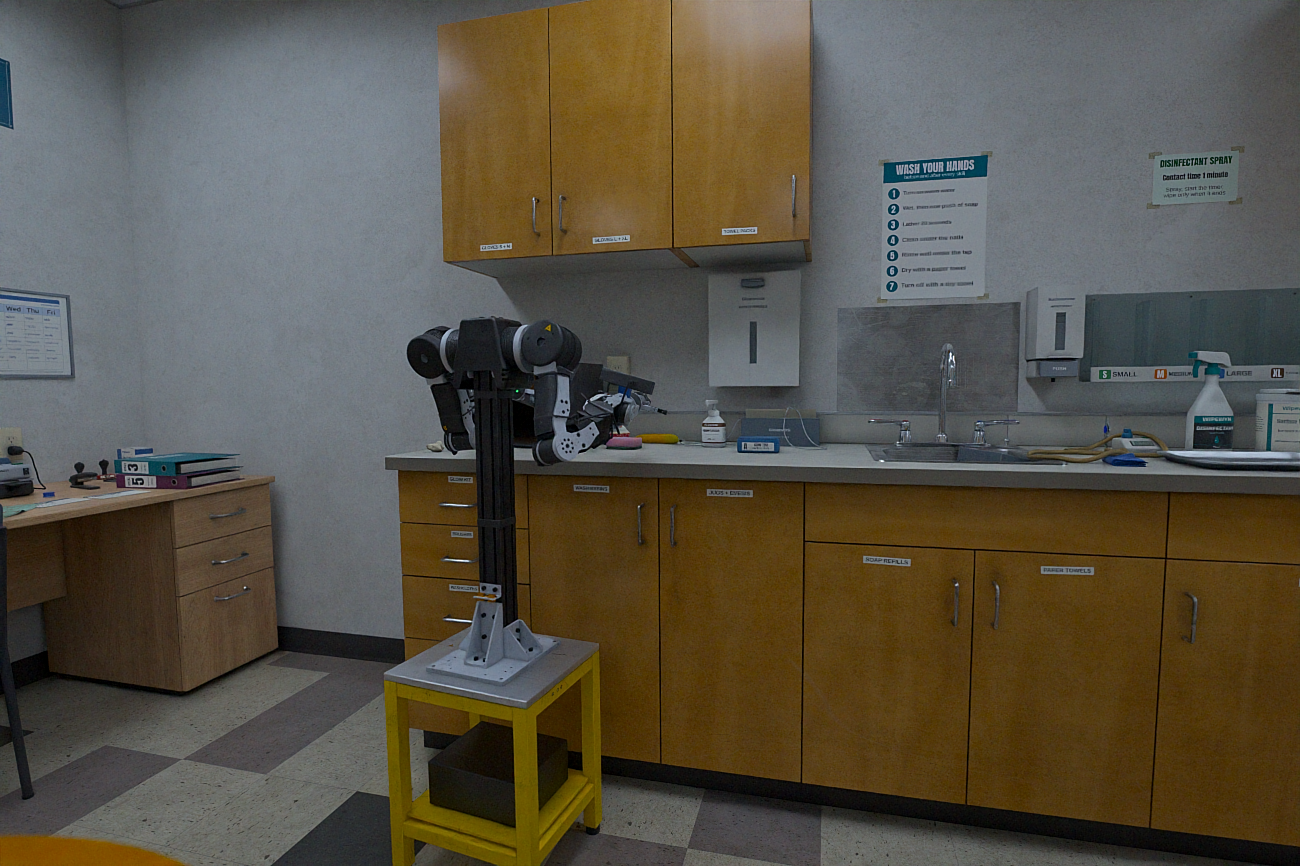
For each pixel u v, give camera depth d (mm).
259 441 2699
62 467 2536
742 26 1789
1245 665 1377
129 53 2723
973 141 1965
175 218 2724
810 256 2023
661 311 2240
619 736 1747
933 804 1631
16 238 2377
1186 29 1810
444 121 2029
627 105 1884
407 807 1455
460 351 1435
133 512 2294
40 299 2453
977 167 1965
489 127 1994
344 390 2578
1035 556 1463
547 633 1777
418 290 2464
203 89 2642
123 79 2735
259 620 2596
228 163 2637
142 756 1943
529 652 1495
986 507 1481
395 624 2599
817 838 1579
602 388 2239
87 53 2597
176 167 2704
